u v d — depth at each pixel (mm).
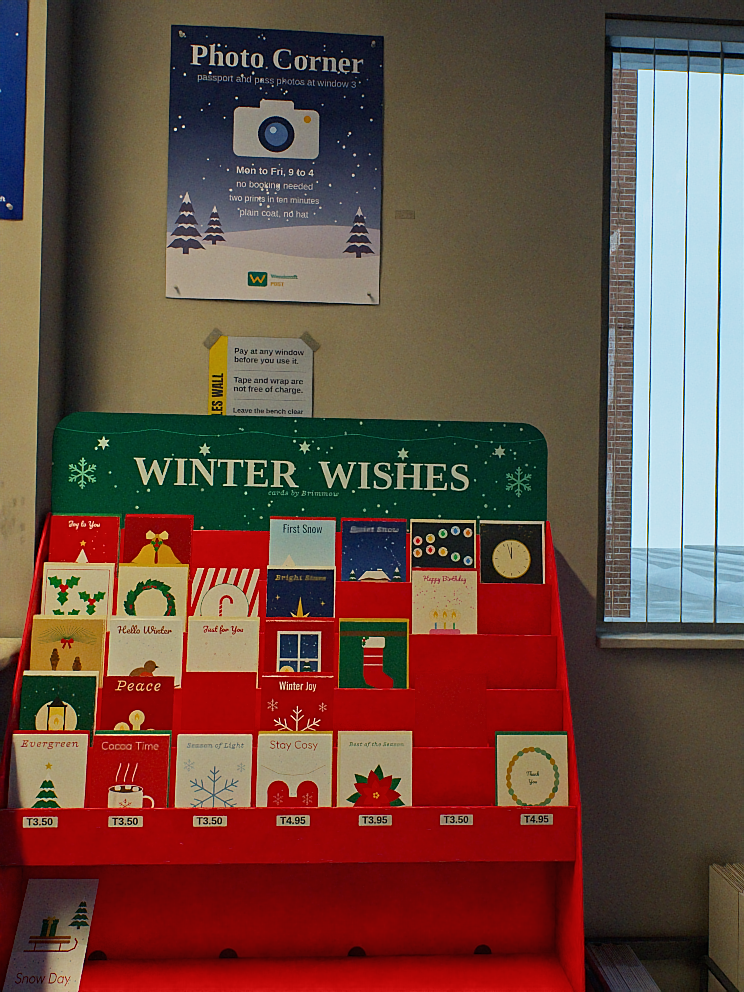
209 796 1237
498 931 1346
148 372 1519
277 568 1383
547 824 1247
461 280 1557
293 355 1534
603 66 1579
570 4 1576
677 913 1569
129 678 1281
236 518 1426
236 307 1530
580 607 1564
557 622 1373
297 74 1539
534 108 1569
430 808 1236
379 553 1420
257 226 1532
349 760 1263
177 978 1259
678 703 1574
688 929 1570
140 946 1310
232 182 1531
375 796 1258
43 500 1405
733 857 1577
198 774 1241
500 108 1565
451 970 1295
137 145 1522
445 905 1341
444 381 1553
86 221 1515
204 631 1328
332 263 1539
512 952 1347
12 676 1361
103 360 1514
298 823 1223
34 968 1224
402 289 1550
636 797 1567
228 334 1529
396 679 1342
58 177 1450
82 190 1515
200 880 1317
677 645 1552
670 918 1568
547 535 1447
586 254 1573
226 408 1525
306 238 1537
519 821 1245
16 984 1211
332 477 1438
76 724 1265
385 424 1444
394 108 1553
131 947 1310
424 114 1556
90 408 1512
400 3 1556
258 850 1220
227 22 1535
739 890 1434
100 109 1519
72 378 1510
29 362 1369
